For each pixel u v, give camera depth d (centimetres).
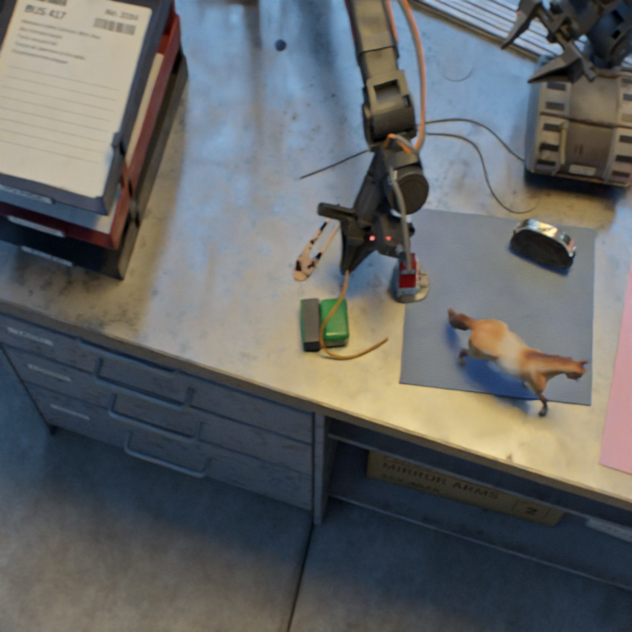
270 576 283.0
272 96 212.2
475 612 280.2
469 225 204.4
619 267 202.5
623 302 200.7
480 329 186.4
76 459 291.4
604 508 234.3
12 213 194.1
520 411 195.4
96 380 226.6
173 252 203.7
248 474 266.4
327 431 234.1
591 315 199.7
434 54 214.5
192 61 214.3
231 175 207.8
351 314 200.3
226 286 201.9
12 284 202.2
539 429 194.5
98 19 192.2
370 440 238.6
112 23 192.0
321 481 253.3
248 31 216.0
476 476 236.4
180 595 281.8
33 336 229.2
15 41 191.2
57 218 193.8
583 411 195.3
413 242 203.6
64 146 185.7
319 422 220.3
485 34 215.0
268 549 284.9
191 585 282.5
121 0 193.5
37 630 279.4
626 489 191.5
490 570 283.1
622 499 191.3
